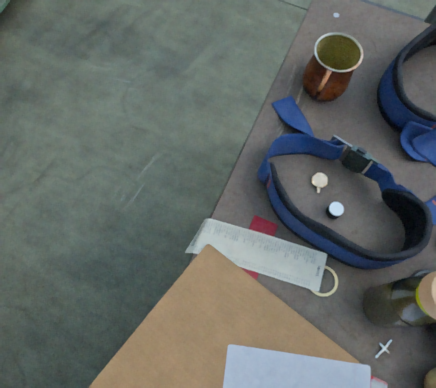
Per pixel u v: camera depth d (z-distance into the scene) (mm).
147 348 591
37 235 1392
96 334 1282
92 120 1548
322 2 823
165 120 1550
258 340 594
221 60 1647
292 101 740
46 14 1725
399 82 663
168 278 1343
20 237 1389
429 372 553
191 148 1509
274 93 748
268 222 661
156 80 1612
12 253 1370
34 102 1575
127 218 1414
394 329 606
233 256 641
